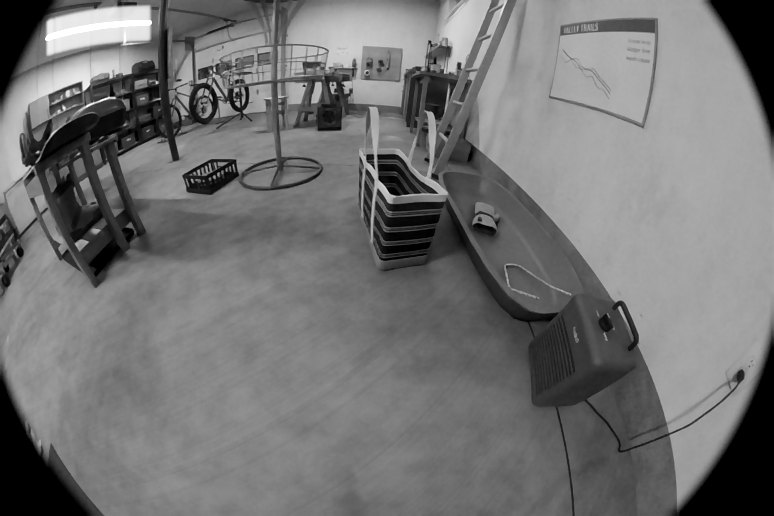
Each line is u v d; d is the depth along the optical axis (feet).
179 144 7.958
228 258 2.518
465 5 5.734
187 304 1.874
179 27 7.838
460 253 2.985
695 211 0.648
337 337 1.904
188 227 2.928
